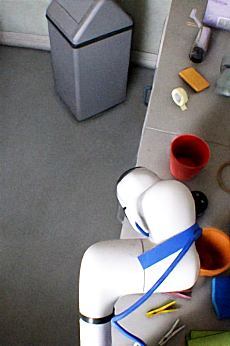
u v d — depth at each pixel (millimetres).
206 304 801
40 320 1593
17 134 2119
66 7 1646
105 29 1667
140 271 461
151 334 761
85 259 480
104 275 458
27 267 1719
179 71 1184
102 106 2182
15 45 2524
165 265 464
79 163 2039
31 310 1614
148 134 1039
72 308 1633
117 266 460
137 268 461
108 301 464
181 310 792
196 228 484
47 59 2466
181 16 1356
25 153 2053
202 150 932
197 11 1385
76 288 1683
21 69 2404
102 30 1661
